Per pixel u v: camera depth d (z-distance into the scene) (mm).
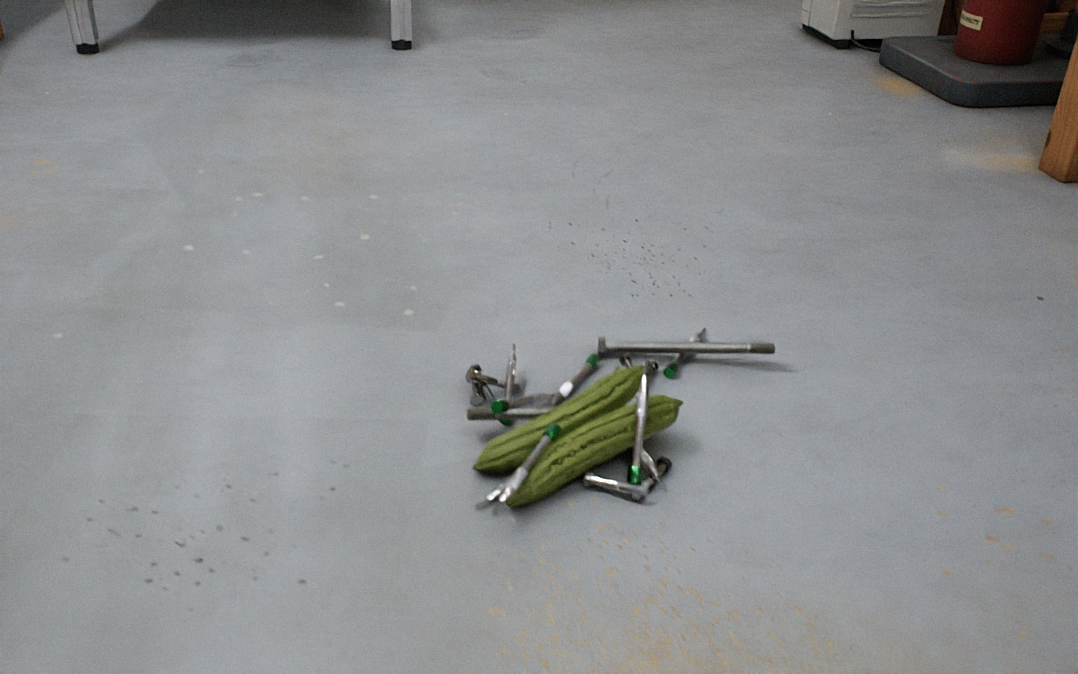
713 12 2493
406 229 1325
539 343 1081
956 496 877
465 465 894
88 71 1902
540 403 982
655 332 1109
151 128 1636
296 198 1404
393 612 740
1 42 2060
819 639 730
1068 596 775
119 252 1241
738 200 1445
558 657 708
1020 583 786
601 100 1839
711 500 862
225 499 845
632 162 1566
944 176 1553
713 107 1822
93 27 1987
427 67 1993
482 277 1212
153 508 832
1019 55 1933
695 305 1166
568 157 1577
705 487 877
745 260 1274
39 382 988
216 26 2226
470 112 1756
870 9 2177
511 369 992
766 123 1752
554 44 2177
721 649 719
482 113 1753
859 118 1792
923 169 1577
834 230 1363
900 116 1809
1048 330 1139
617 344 1053
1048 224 1403
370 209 1378
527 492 838
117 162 1502
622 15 2436
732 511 850
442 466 892
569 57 2089
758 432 951
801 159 1600
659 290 1196
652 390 1008
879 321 1146
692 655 713
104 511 827
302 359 1039
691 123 1740
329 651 707
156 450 900
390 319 1117
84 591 749
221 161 1518
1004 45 1922
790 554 807
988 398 1014
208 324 1095
